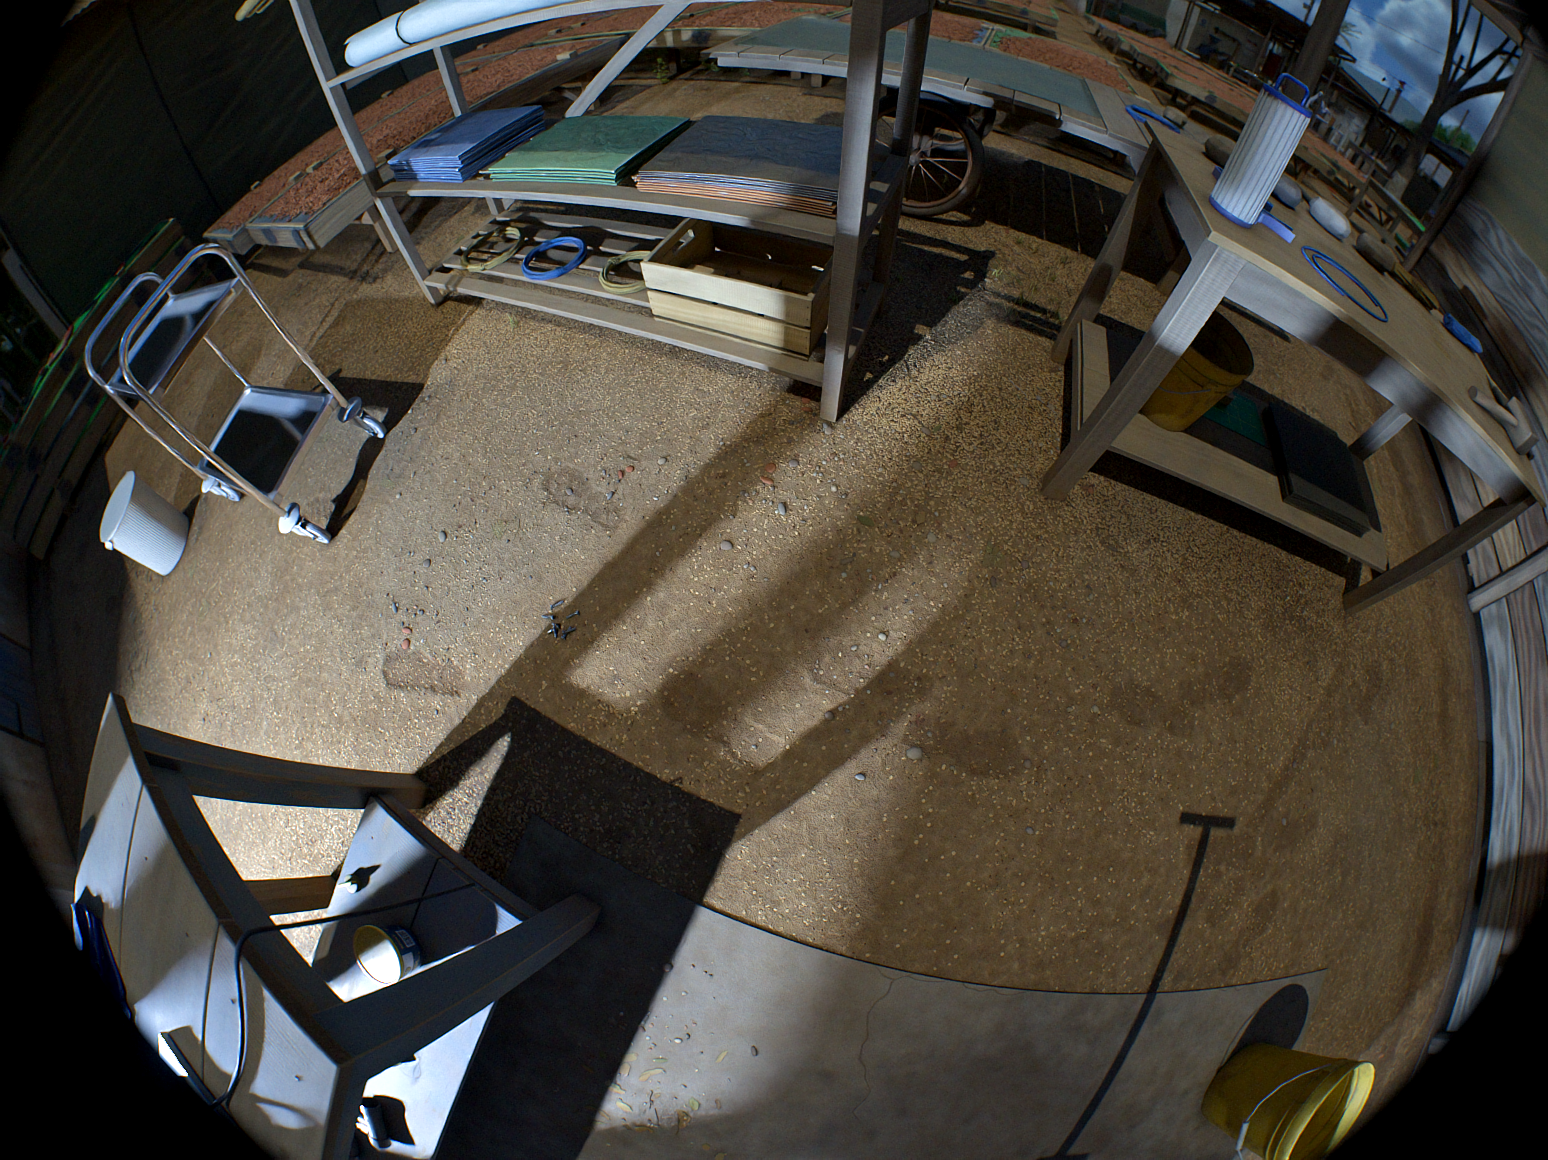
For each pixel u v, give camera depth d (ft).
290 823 2.136
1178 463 3.390
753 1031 1.882
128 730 0.579
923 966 2.144
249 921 0.541
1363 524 2.862
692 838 2.613
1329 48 3.180
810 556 3.671
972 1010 1.920
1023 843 2.562
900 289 5.331
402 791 2.292
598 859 2.474
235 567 3.264
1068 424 4.385
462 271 5.671
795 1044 1.832
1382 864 1.707
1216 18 28.267
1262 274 1.810
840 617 3.430
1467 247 3.169
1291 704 2.838
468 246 5.057
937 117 5.095
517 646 3.217
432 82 8.423
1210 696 2.986
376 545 3.558
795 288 4.531
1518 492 1.207
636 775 2.811
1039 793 2.740
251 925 0.534
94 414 3.765
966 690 3.148
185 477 3.815
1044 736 2.950
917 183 6.813
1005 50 8.277
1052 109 4.162
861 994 2.040
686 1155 1.219
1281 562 3.580
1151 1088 1.226
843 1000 2.018
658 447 4.156
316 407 3.558
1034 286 5.422
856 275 3.068
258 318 5.619
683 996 2.001
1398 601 3.201
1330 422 4.652
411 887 1.736
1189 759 2.742
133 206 4.133
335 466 3.986
